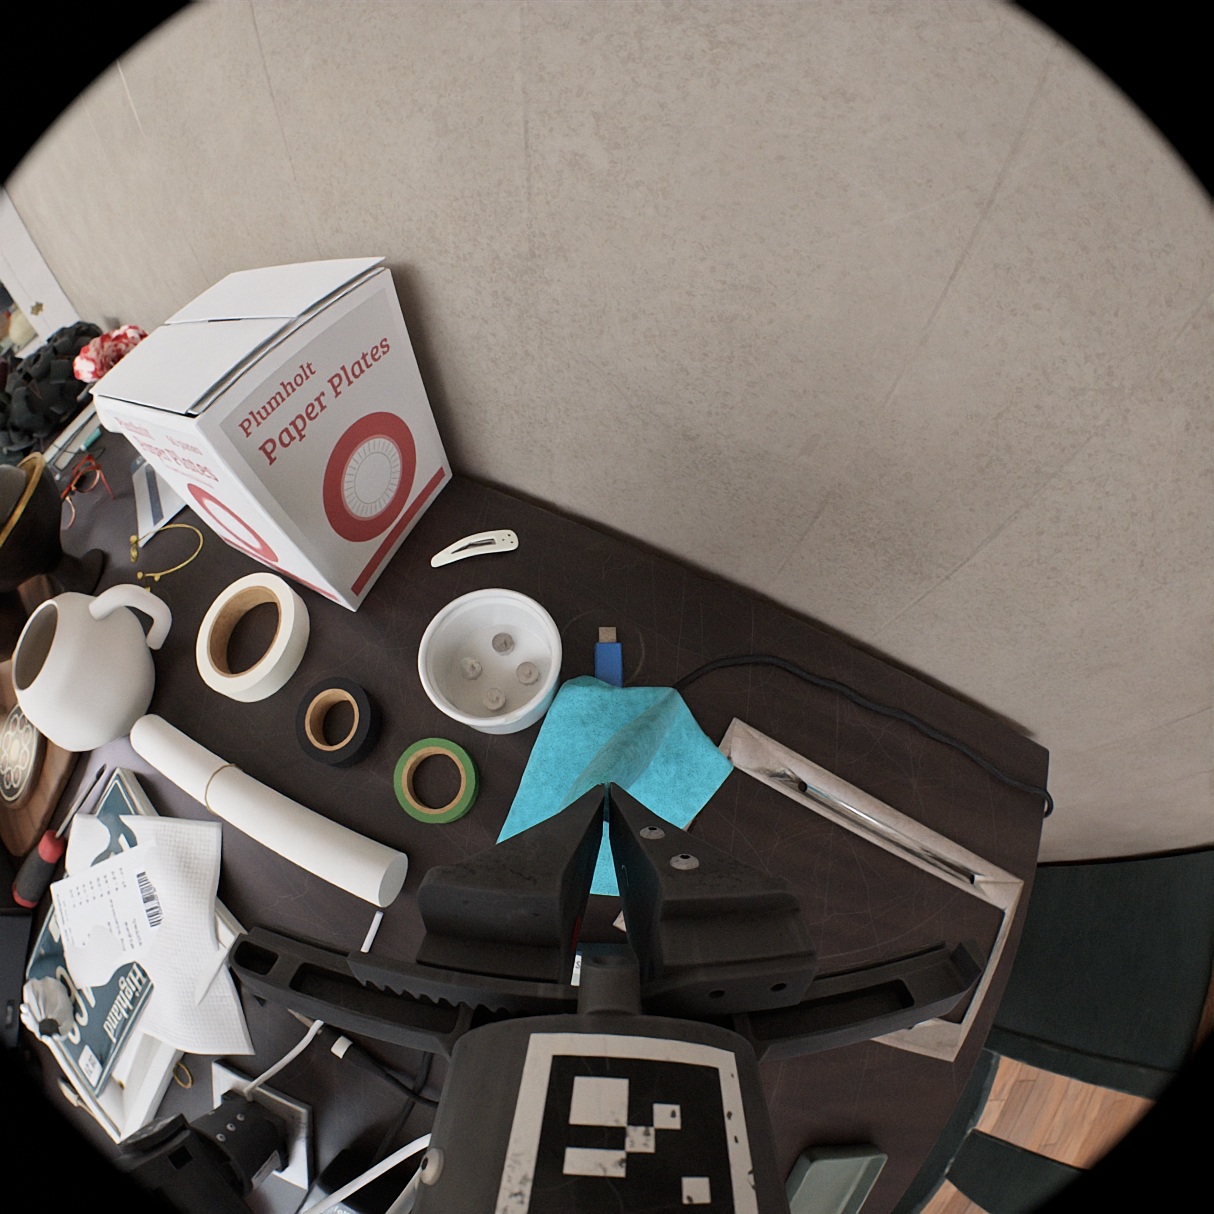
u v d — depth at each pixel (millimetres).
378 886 205
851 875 246
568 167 145
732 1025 64
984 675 293
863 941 224
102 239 253
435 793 266
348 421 240
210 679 265
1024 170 64
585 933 231
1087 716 249
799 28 61
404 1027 58
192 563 338
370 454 272
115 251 273
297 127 138
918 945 219
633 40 84
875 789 273
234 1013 173
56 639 176
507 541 348
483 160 151
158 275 302
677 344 213
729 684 307
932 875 242
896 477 211
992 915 222
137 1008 142
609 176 144
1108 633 186
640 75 98
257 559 337
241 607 310
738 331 190
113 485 395
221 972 181
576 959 207
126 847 201
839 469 229
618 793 136
